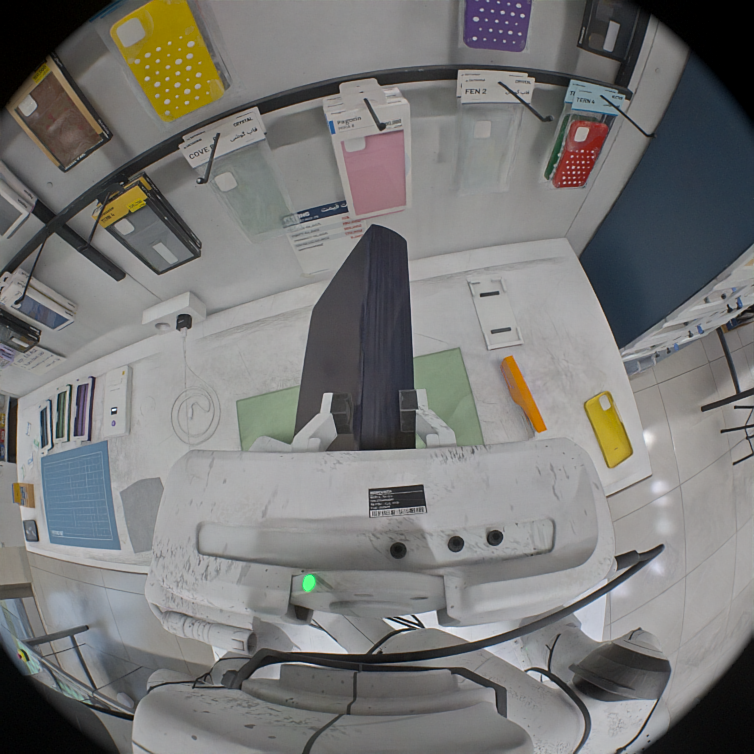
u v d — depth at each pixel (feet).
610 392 1.960
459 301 2.291
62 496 2.211
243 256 2.003
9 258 1.073
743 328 4.552
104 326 2.185
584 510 0.348
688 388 4.499
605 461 1.874
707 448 4.128
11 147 0.523
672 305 1.651
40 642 2.601
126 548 2.040
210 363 2.374
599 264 2.414
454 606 0.296
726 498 3.744
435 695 0.213
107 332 2.277
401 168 1.244
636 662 0.438
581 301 2.197
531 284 2.272
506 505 0.384
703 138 0.795
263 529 0.394
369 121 0.976
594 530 0.318
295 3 0.603
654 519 4.019
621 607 3.671
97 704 1.720
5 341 1.411
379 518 0.391
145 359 2.468
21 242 1.048
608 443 1.903
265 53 0.800
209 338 2.434
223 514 0.402
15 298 1.146
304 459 0.465
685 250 1.369
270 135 1.215
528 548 0.344
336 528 0.384
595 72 0.886
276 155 1.338
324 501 0.413
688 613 3.222
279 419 2.189
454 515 0.384
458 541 0.356
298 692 0.215
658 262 1.674
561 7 0.559
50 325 1.552
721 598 3.046
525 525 0.367
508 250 2.368
